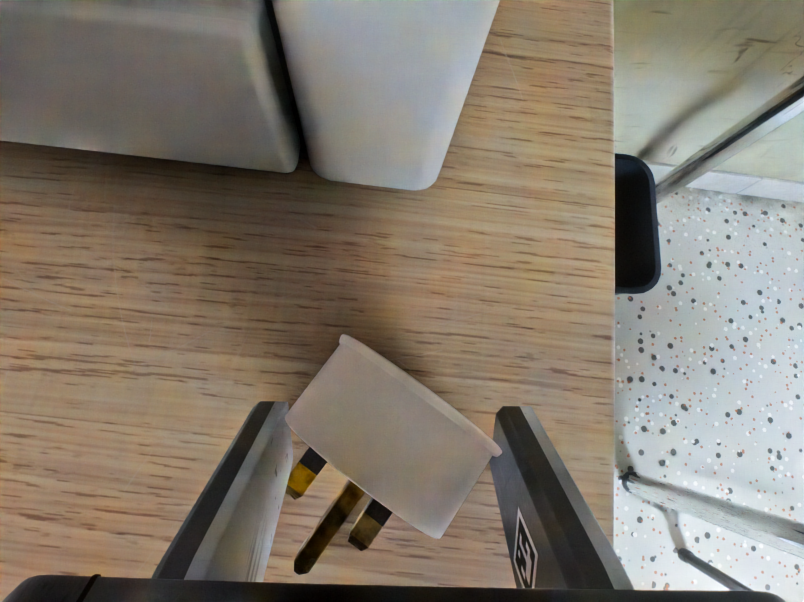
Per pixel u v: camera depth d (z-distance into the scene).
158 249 0.156
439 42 0.087
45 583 0.052
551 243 0.165
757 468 0.876
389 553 0.141
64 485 0.140
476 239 0.163
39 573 0.134
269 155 0.135
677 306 0.933
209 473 0.143
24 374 0.146
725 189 0.980
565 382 0.155
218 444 0.145
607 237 0.166
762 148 0.835
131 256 0.155
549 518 0.079
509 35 0.181
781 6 0.549
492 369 0.154
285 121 0.122
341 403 0.098
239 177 0.163
